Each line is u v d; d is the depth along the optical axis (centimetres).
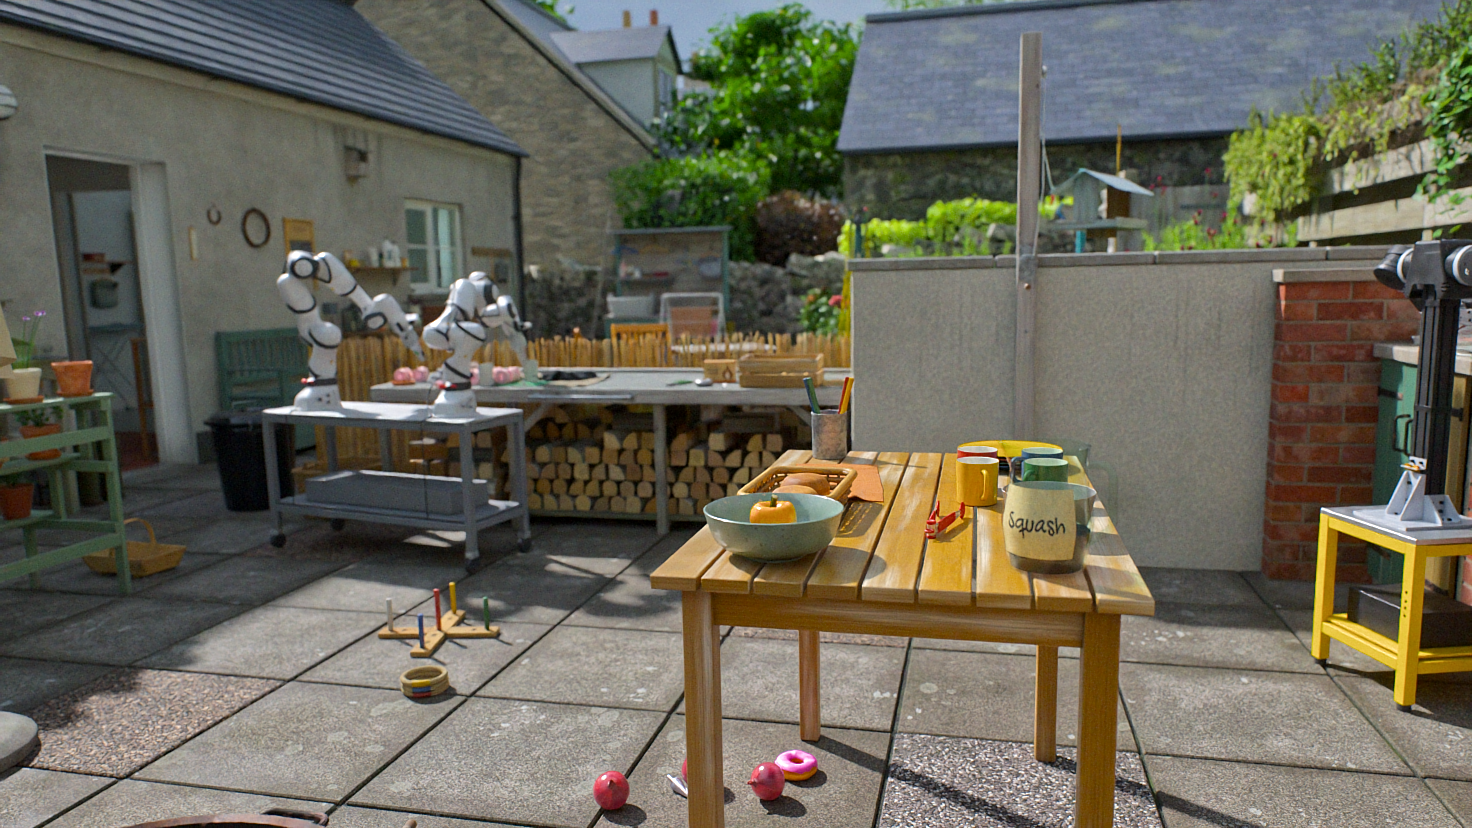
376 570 415.5
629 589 382.3
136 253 1021.2
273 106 747.1
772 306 1176.4
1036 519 139.1
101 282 982.6
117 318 1006.2
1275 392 369.6
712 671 150.4
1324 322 359.2
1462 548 257.5
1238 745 246.5
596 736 258.5
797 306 1062.3
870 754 245.9
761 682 291.2
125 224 1014.1
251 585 398.2
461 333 412.4
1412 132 524.0
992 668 298.3
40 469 566.7
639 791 230.4
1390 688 278.0
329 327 441.7
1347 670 291.3
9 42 543.2
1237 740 249.2
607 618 349.7
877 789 229.0
